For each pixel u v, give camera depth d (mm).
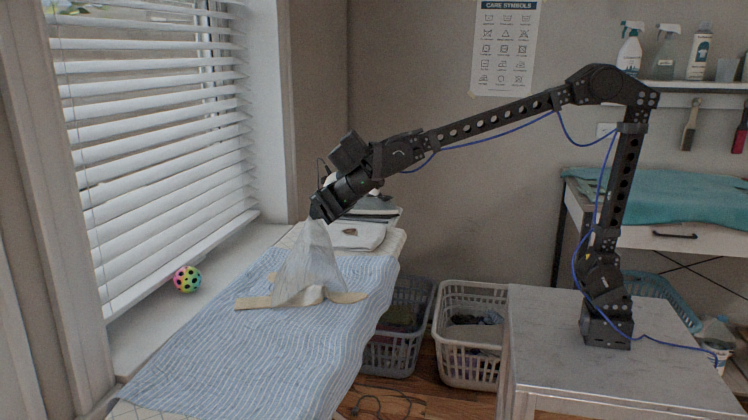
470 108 2406
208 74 1469
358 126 2545
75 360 869
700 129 2237
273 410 805
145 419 784
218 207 1550
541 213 2501
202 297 1285
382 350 2322
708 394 926
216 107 1489
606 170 2267
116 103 1112
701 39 2029
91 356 910
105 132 1057
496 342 2322
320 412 815
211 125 1459
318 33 2007
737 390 1982
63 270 829
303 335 1014
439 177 2546
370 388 2221
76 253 858
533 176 2450
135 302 1172
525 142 2406
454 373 2249
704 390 936
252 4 1587
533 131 2382
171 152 1288
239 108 1708
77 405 897
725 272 2415
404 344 2351
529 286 1333
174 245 1356
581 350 1053
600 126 2311
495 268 2644
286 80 1689
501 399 1427
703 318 2355
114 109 1078
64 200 825
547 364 1005
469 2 2258
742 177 2245
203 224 1508
